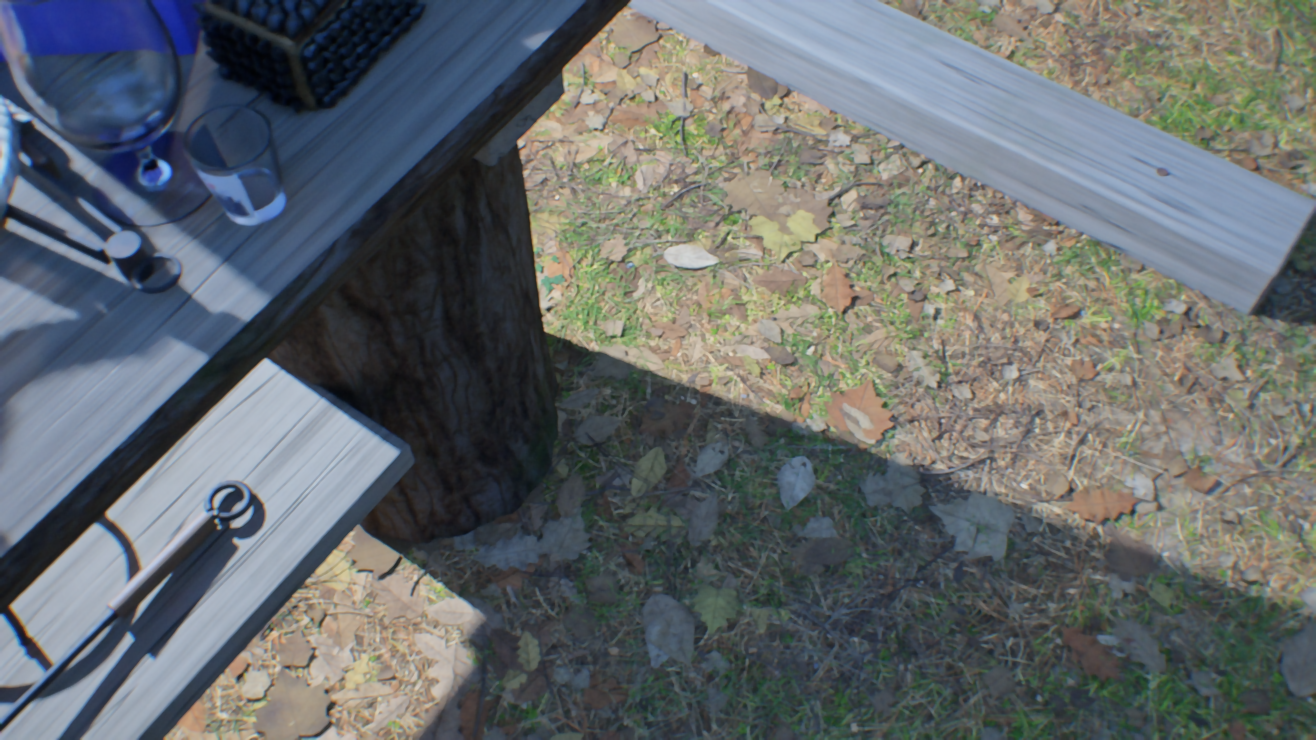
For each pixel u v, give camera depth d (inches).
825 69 70.97
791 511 59.52
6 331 28.39
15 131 29.91
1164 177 65.49
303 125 31.57
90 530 45.21
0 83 32.37
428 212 41.20
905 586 57.47
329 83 31.23
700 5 73.54
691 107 73.05
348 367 47.01
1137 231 65.61
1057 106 68.15
